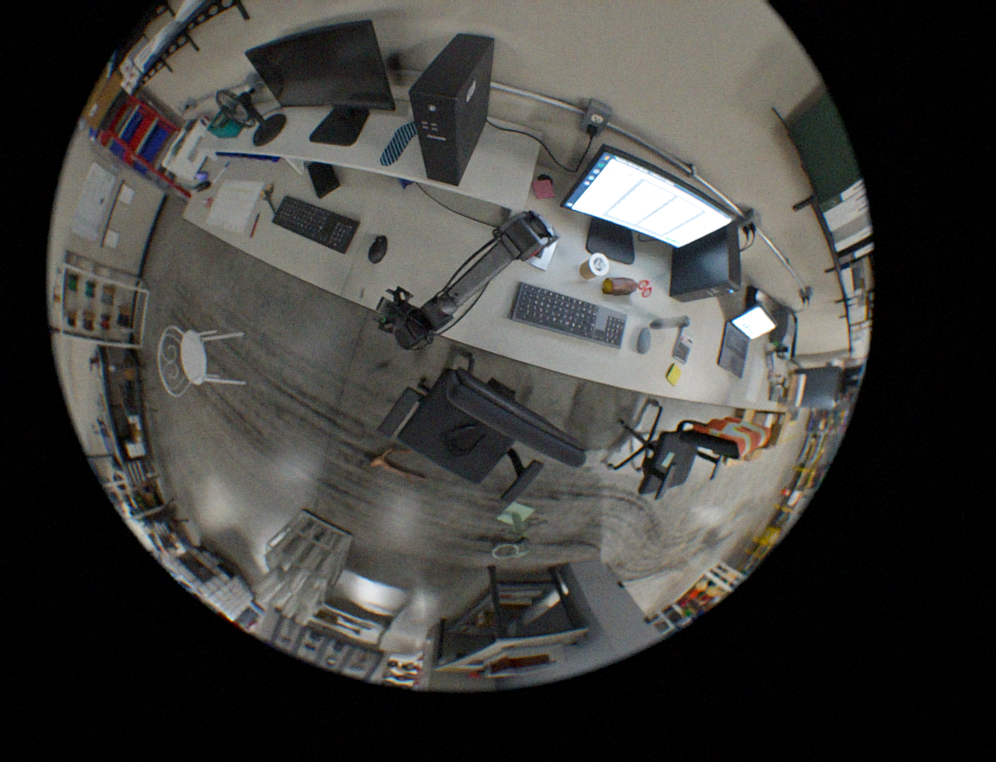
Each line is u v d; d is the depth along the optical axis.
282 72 0.507
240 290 1.626
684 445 0.925
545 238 0.513
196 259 1.694
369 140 0.778
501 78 0.617
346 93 0.607
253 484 1.274
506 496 0.764
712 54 0.206
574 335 0.815
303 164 0.954
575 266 0.879
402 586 1.075
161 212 1.855
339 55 0.453
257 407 1.442
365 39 0.400
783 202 0.354
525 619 0.761
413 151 0.763
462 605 0.995
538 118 0.729
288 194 0.956
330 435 1.422
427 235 0.905
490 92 0.687
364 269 0.884
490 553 1.200
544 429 0.539
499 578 1.113
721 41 0.152
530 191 0.938
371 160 0.760
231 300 1.610
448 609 0.971
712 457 0.780
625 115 0.559
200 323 1.567
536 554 1.178
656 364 0.799
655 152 0.623
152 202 1.621
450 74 0.416
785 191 0.316
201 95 0.747
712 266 0.611
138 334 1.510
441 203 0.929
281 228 0.924
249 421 1.412
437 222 0.914
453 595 1.048
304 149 0.783
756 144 0.309
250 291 1.624
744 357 0.753
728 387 0.747
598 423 1.423
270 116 0.816
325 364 1.523
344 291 0.869
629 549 1.087
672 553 0.936
